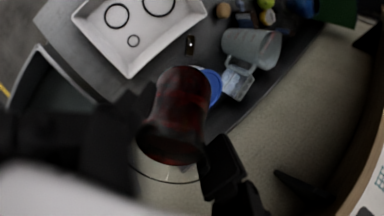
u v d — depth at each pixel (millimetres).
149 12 280
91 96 517
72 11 188
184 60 400
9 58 395
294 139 390
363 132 182
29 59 277
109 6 227
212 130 500
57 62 374
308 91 456
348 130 298
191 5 318
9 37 328
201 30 379
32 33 481
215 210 68
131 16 268
